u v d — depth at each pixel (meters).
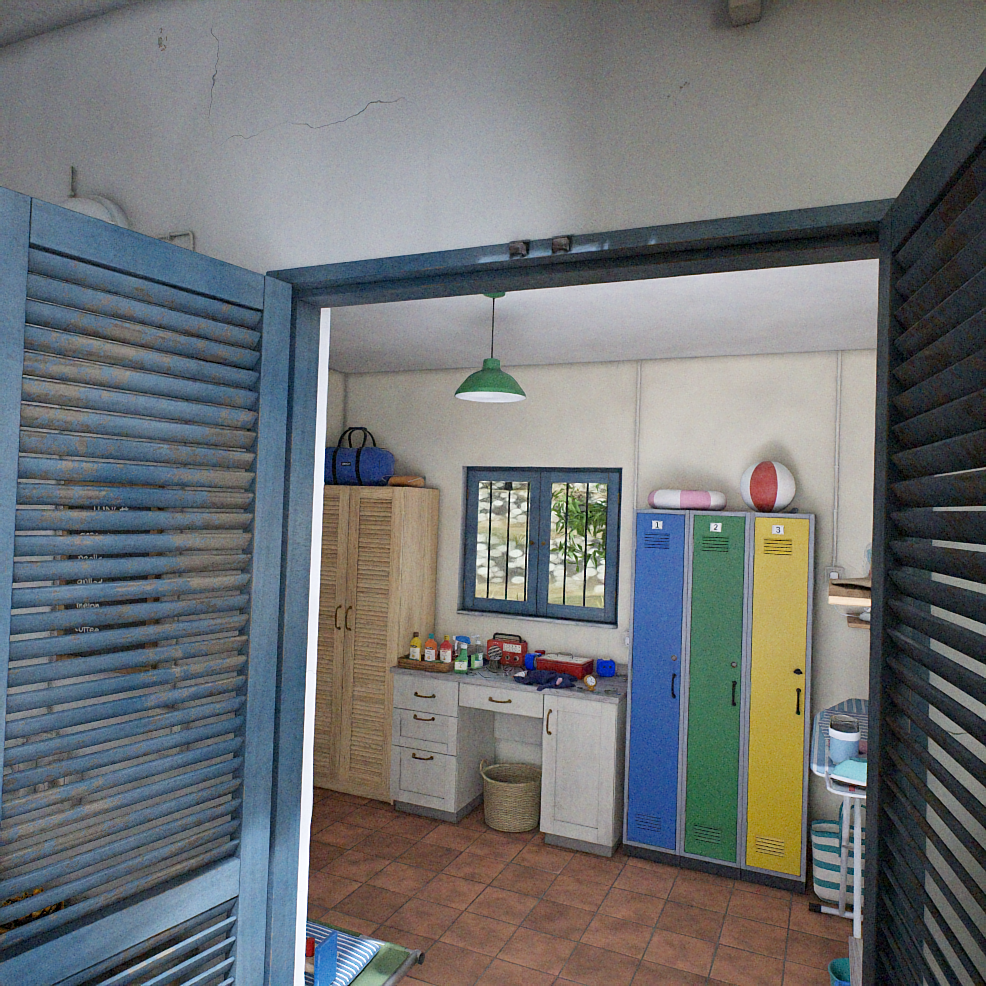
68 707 1.607
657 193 1.139
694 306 3.142
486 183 1.254
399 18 1.333
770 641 3.561
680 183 1.126
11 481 1.006
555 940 3.038
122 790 1.536
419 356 4.402
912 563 0.884
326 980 2.005
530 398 4.542
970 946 0.948
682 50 1.131
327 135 1.387
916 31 1.007
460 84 1.280
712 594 3.674
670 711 3.735
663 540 3.775
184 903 1.231
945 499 0.777
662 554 3.776
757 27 1.089
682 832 3.692
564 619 4.441
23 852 1.031
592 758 3.790
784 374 3.974
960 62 0.985
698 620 3.696
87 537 1.096
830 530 3.861
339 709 4.483
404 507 4.377
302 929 1.576
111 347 1.123
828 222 1.039
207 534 1.261
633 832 3.787
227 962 1.307
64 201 1.553
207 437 1.268
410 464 4.857
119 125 1.605
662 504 3.821
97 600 1.125
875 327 3.381
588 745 3.801
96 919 1.117
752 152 1.086
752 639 3.593
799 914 3.301
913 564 0.882
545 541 4.516
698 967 2.891
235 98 1.478
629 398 4.301
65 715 1.076
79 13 1.637
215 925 1.290
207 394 1.266
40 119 1.707
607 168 1.172
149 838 1.192
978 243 0.681
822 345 3.768
